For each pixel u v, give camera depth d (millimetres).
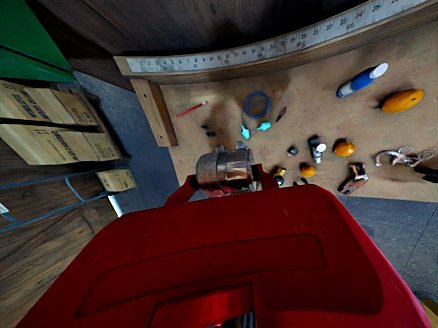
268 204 91
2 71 344
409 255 1491
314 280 61
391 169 430
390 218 1382
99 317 70
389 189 452
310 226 77
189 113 467
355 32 297
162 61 369
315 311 51
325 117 402
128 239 93
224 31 335
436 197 443
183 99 454
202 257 77
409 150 407
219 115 451
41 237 1529
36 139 1283
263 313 57
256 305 60
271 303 54
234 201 98
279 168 447
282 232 77
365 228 1466
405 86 362
